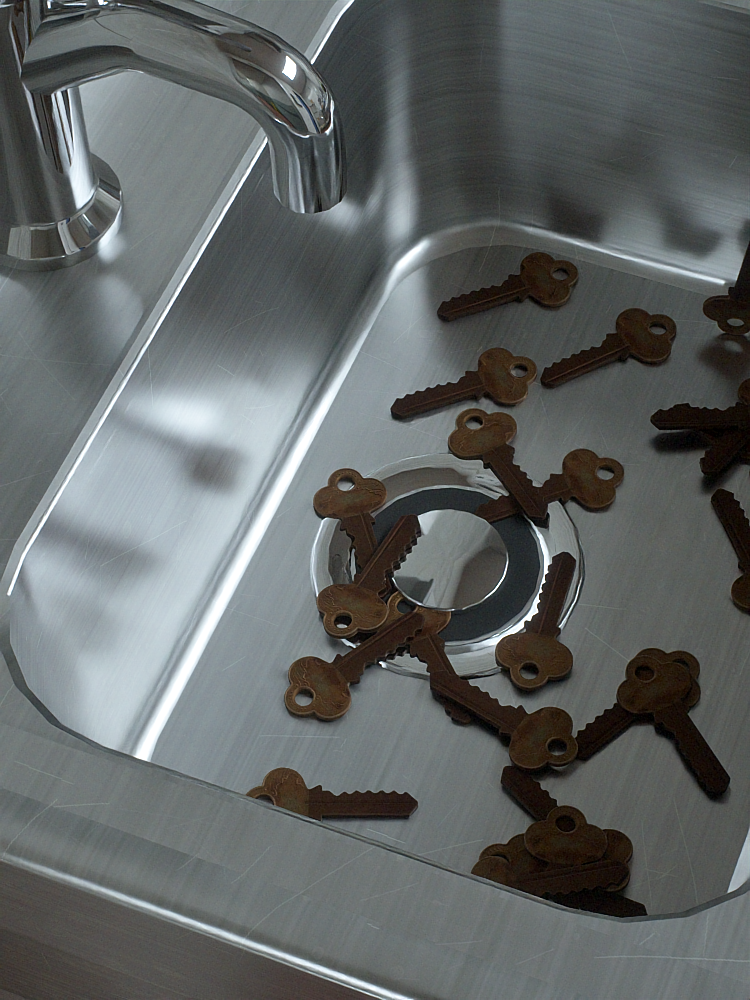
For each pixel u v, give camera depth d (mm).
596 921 580
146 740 752
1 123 668
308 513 803
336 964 574
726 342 841
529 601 780
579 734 748
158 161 732
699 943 575
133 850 593
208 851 594
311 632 776
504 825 732
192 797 603
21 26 640
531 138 841
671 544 791
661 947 575
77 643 697
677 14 778
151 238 714
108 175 719
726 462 802
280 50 626
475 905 583
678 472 809
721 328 841
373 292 857
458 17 806
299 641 774
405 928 580
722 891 717
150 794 604
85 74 645
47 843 595
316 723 755
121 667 730
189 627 772
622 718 751
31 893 605
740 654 766
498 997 567
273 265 769
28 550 653
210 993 612
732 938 576
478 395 828
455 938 578
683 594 780
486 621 775
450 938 578
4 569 646
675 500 802
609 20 791
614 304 853
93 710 716
